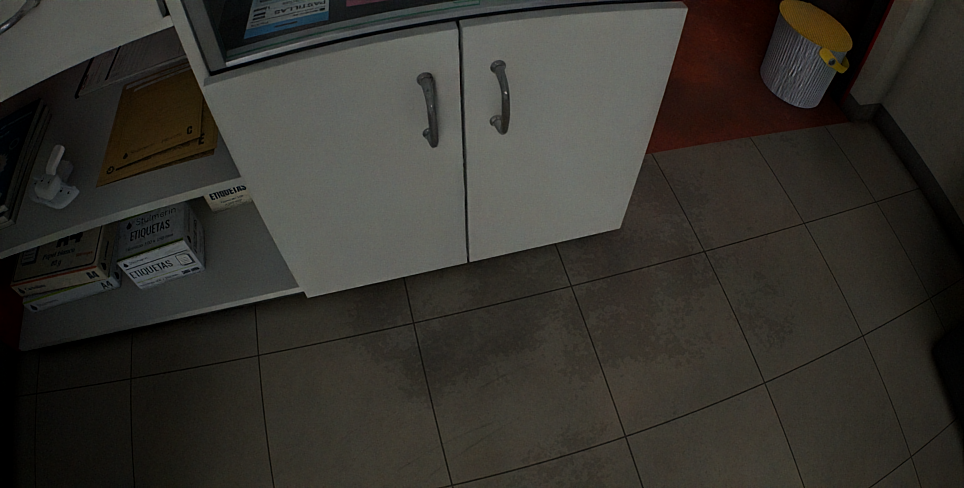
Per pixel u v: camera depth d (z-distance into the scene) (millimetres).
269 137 662
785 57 1367
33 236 691
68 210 719
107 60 935
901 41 1143
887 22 1137
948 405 916
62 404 941
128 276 1007
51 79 937
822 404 957
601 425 963
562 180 904
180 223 944
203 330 1061
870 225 1210
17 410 916
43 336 918
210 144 771
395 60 621
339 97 644
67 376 980
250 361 1027
